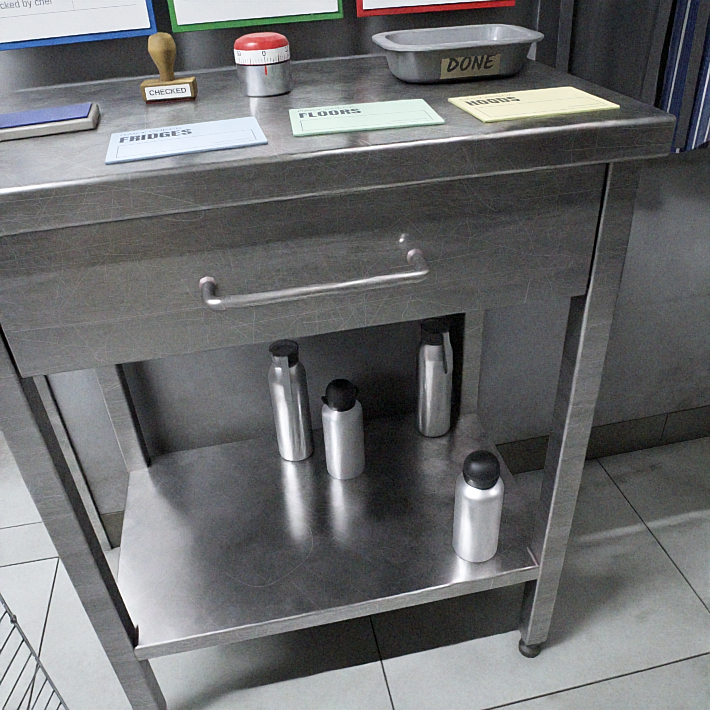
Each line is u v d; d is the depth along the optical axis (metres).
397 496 1.089
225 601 0.933
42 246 0.554
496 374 1.293
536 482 1.437
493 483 0.891
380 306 0.655
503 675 1.073
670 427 1.482
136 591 0.954
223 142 0.572
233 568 0.982
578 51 0.903
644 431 1.471
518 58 0.736
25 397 0.632
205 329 0.630
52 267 0.566
